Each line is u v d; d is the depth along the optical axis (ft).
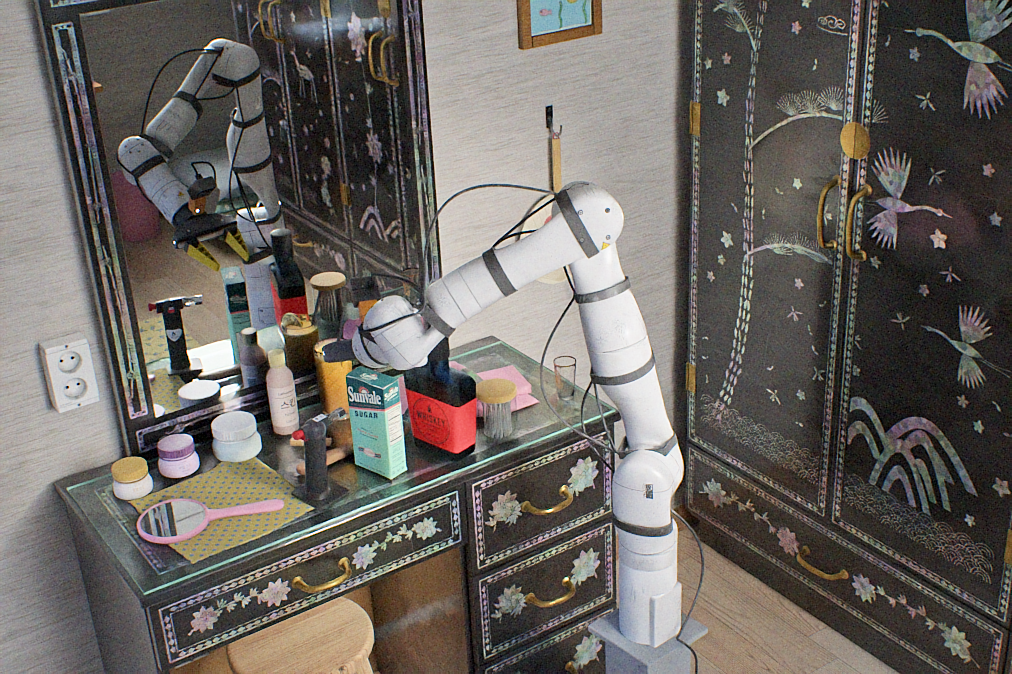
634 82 8.930
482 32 8.106
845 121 7.875
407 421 7.772
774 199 8.579
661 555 6.638
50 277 7.093
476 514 7.528
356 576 7.179
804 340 8.728
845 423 8.629
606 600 8.436
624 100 8.934
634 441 6.657
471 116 8.274
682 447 10.514
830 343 8.530
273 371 7.634
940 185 7.421
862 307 8.199
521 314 9.073
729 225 9.024
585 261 6.276
